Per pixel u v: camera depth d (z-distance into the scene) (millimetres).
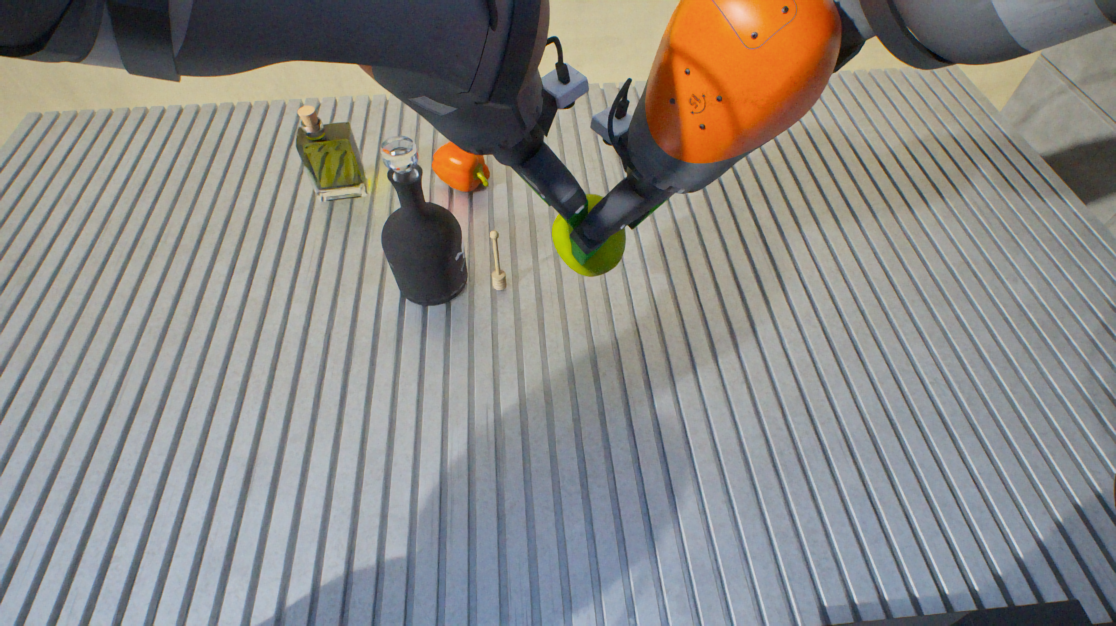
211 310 841
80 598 613
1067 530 655
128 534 652
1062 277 877
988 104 1143
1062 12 279
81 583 622
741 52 385
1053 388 769
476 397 756
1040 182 1006
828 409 745
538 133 537
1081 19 282
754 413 742
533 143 535
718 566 640
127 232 935
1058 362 796
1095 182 1169
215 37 285
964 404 751
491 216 974
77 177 1015
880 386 765
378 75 404
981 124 1105
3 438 722
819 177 1014
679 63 420
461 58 355
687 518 663
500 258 901
